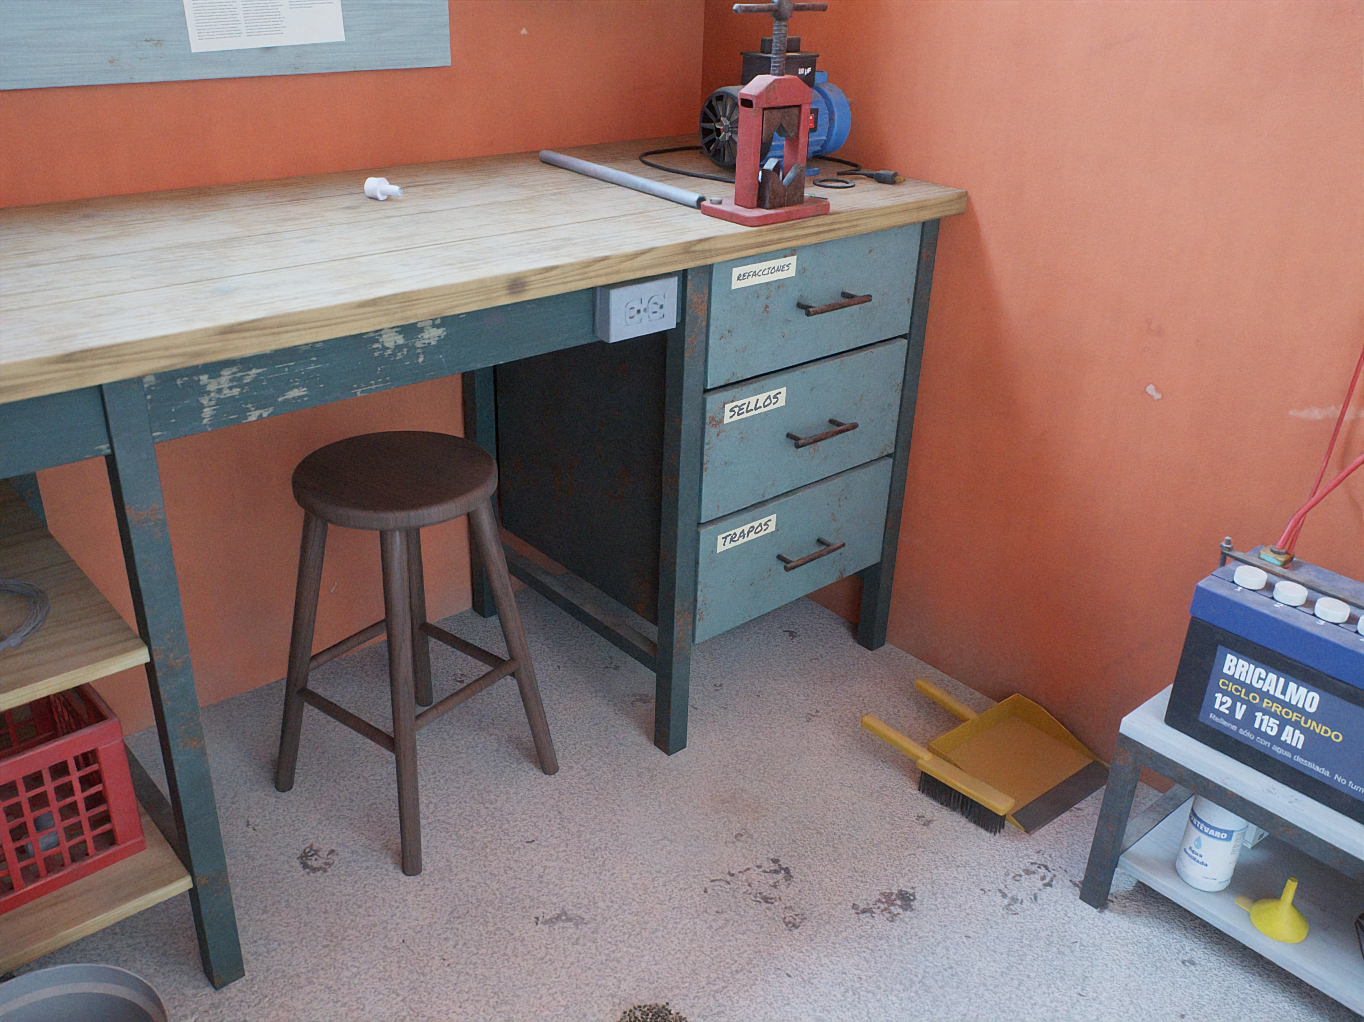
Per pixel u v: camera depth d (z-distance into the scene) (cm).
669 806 189.7
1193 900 163.3
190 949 160.6
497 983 157.3
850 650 232.2
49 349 111.2
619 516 199.8
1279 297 161.5
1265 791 147.7
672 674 193.6
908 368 206.6
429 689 209.3
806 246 178.4
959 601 218.6
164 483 189.7
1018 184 186.6
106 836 152.3
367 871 174.7
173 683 134.7
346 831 182.1
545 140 213.8
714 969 160.6
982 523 209.8
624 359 187.1
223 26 169.1
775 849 181.7
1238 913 161.4
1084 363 186.3
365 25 182.6
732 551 192.5
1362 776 140.7
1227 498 174.7
